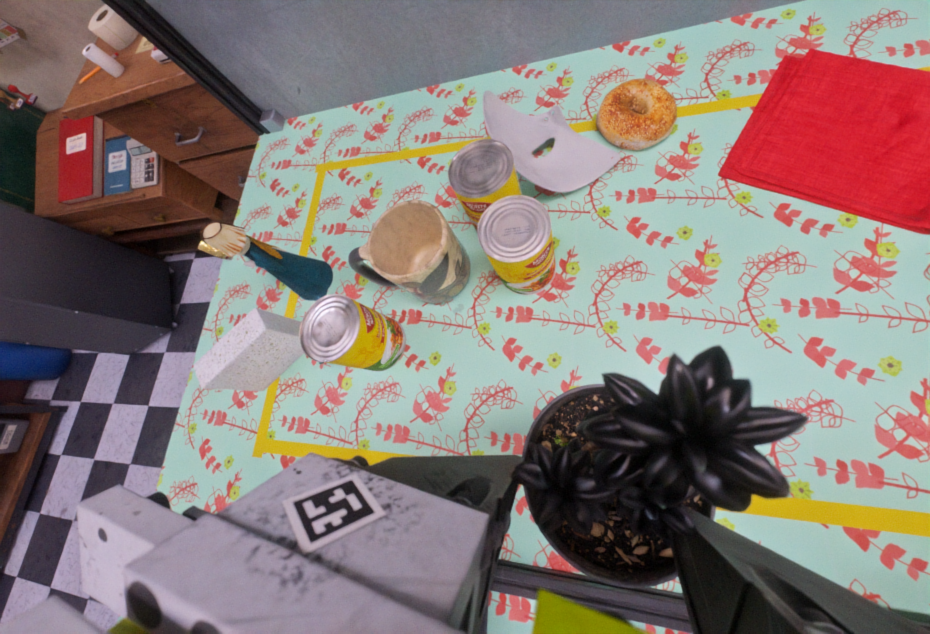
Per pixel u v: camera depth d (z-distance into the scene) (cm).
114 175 117.5
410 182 50.3
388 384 41.7
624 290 37.1
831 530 27.2
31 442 151.8
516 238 31.5
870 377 29.2
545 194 43.3
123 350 152.5
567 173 43.0
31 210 139.4
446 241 33.7
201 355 51.9
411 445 38.7
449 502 6.1
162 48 48.2
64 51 118.2
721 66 41.7
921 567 25.3
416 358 41.7
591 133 44.1
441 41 48.0
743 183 36.8
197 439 47.4
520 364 37.9
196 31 48.4
